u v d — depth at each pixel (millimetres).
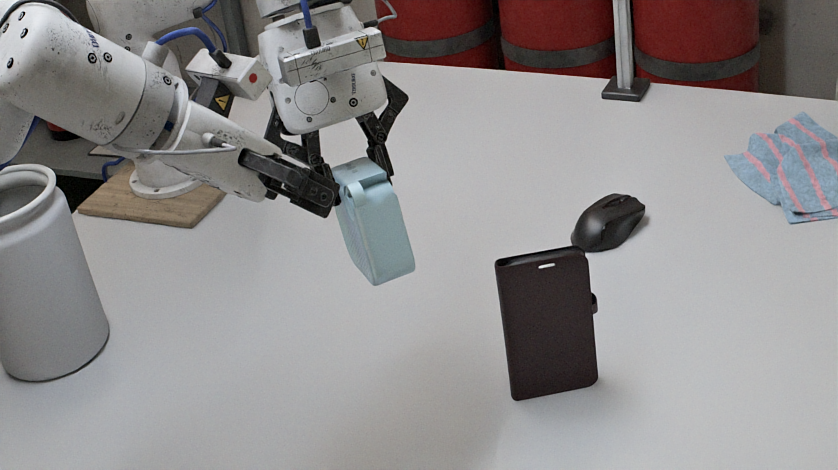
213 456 1188
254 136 927
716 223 1518
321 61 999
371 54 1021
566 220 1534
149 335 1359
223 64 919
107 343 1348
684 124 1735
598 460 1176
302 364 1309
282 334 1355
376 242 1054
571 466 1170
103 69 822
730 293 1396
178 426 1227
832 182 1552
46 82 789
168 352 1332
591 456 1181
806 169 1556
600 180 1613
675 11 2412
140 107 852
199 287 1437
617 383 1271
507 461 1178
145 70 860
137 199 1598
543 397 1255
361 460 1182
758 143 1633
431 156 1682
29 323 1241
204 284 1442
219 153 904
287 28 1028
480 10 2651
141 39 1483
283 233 1531
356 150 1706
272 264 1473
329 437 1211
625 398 1251
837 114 1750
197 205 1577
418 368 1299
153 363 1315
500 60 2946
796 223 1512
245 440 1208
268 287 1432
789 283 1409
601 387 1266
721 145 1681
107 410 1249
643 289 1407
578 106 1792
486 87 1856
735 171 1616
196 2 1512
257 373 1298
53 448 1198
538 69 2576
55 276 1241
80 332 1292
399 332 1352
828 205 1530
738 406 1235
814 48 2703
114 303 1414
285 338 1348
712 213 1537
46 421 1234
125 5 1447
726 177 1610
